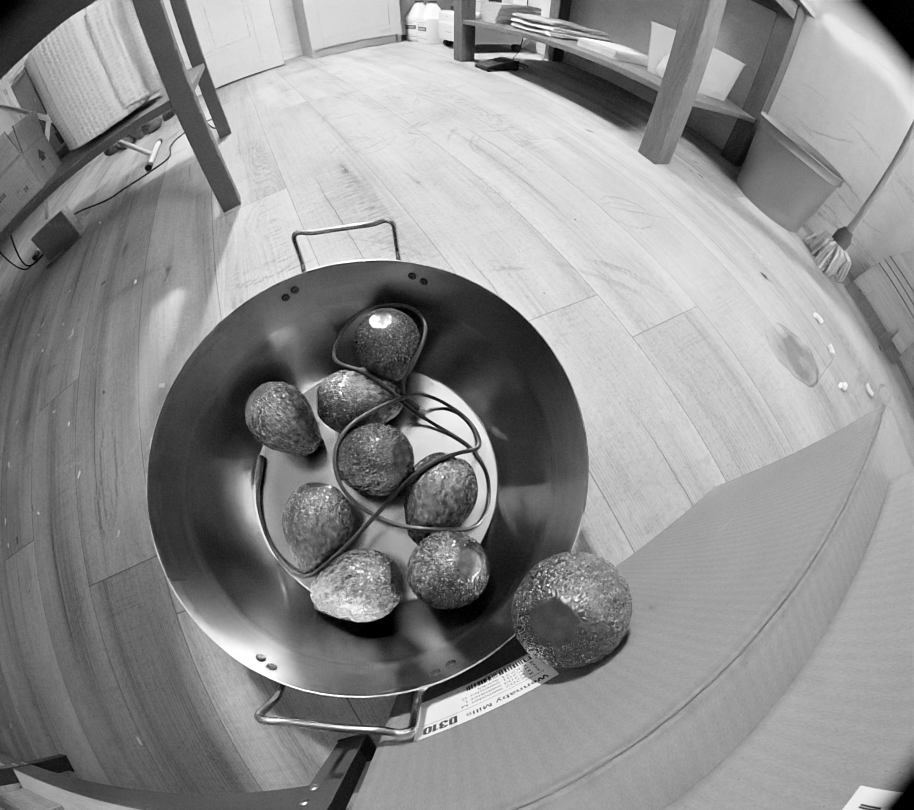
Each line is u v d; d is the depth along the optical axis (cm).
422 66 103.2
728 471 39.1
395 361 36.5
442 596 27.6
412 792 10.8
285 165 68.6
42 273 66.6
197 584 26.5
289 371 42.8
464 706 19.4
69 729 22.3
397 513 38.7
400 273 36.8
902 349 40.7
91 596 33.2
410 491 33.7
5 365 52.2
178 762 24.8
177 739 26.5
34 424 44.4
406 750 15.6
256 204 62.3
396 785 11.8
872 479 10.9
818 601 9.1
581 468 27.9
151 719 27.1
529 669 21.0
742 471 38.9
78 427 43.7
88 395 46.1
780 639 8.8
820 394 43.2
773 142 47.5
